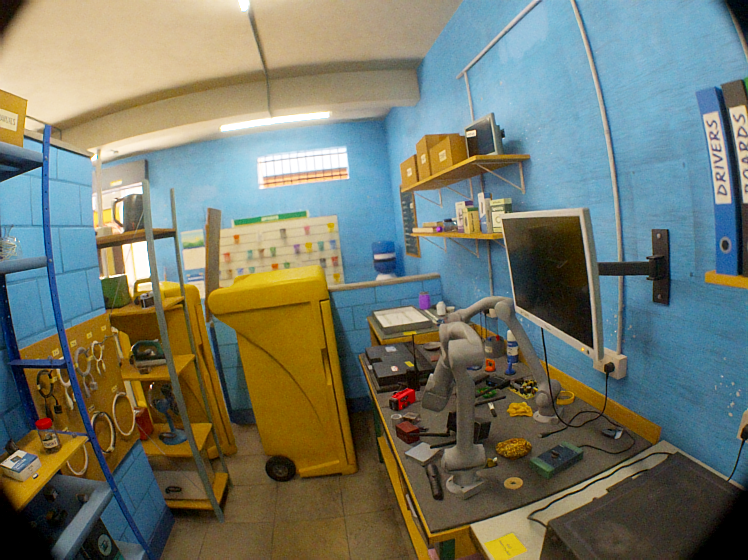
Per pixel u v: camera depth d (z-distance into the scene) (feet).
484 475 3.298
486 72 6.133
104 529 2.607
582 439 3.488
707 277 1.626
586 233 2.135
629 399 3.549
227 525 5.698
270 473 7.200
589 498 2.466
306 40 7.587
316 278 7.100
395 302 10.535
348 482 7.205
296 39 7.458
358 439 9.033
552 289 2.827
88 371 4.177
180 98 9.198
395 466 6.587
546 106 4.636
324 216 15.353
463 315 4.858
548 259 2.804
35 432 2.631
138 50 6.089
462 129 7.701
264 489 6.991
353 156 15.369
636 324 3.471
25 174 3.229
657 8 2.253
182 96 9.202
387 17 6.928
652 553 1.190
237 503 6.438
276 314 7.073
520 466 3.314
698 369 2.527
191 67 7.676
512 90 5.425
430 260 11.431
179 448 5.796
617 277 3.765
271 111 9.704
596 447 3.235
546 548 1.756
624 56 2.951
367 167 15.482
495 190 6.674
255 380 7.155
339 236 15.520
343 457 7.412
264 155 14.871
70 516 2.207
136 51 6.097
